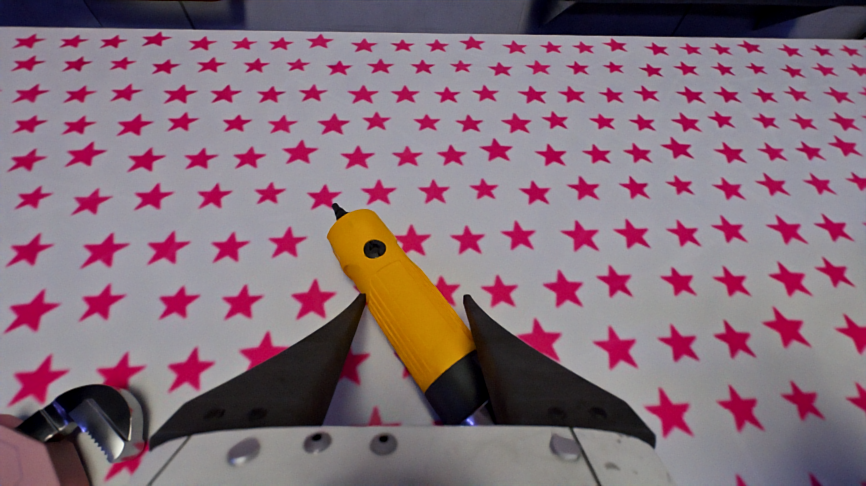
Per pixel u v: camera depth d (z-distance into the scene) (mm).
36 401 194
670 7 827
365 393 204
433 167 300
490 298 239
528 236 268
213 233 255
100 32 378
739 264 264
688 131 341
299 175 288
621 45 417
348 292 237
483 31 841
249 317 224
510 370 116
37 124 303
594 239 269
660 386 215
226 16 771
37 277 231
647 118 348
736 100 371
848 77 405
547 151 317
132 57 358
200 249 248
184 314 223
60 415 175
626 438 79
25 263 236
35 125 302
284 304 230
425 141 316
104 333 215
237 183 280
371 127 322
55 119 307
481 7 795
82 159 285
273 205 271
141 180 277
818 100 379
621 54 407
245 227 259
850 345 235
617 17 837
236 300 230
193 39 380
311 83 351
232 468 67
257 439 74
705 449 198
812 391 218
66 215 257
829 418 210
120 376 203
